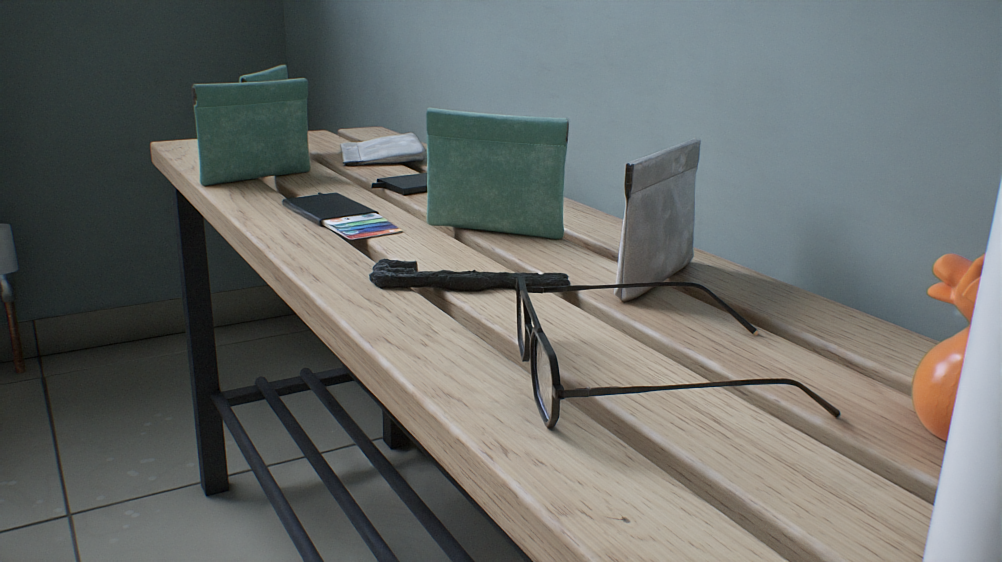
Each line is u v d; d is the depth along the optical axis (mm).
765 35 636
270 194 844
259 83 880
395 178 890
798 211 633
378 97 1281
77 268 1562
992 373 240
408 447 1292
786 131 632
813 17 598
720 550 330
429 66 1121
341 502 899
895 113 554
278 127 901
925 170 542
